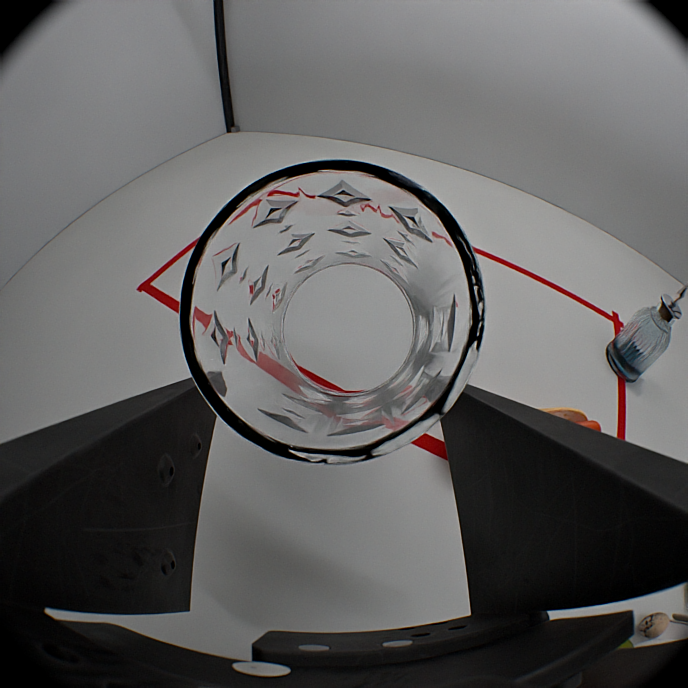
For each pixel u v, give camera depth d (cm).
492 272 34.4
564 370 26.2
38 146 29.0
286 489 19.9
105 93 35.6
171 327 28.3
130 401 5.8
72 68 24.4
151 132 52.6
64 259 37.3
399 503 19.5
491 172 52.6
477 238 38.7
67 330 27.9
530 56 30.6
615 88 25.4
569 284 34.3
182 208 43.5
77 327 28.2
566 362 26.8
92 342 26.9
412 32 36.9
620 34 16.2
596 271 36.9
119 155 48.6
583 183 42.8
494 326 29.3
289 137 65.5
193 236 38.1
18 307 30.6
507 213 44.4
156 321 28.8
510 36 29.4
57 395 22.6
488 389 25.0
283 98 60.0
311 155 56.2
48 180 35.5
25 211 33.5
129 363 25.5
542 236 41.0
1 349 25.5
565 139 39.0
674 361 27.0
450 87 43.3
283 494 19.7
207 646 12.2
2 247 31.3
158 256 35.6
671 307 18.4
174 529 5.7
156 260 35.1
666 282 38.5
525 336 28.6
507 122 43.1
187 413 7.3
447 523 18.5
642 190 35.2
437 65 40.7
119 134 45.4
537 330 29.2
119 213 45.0
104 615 11.6
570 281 34.7
